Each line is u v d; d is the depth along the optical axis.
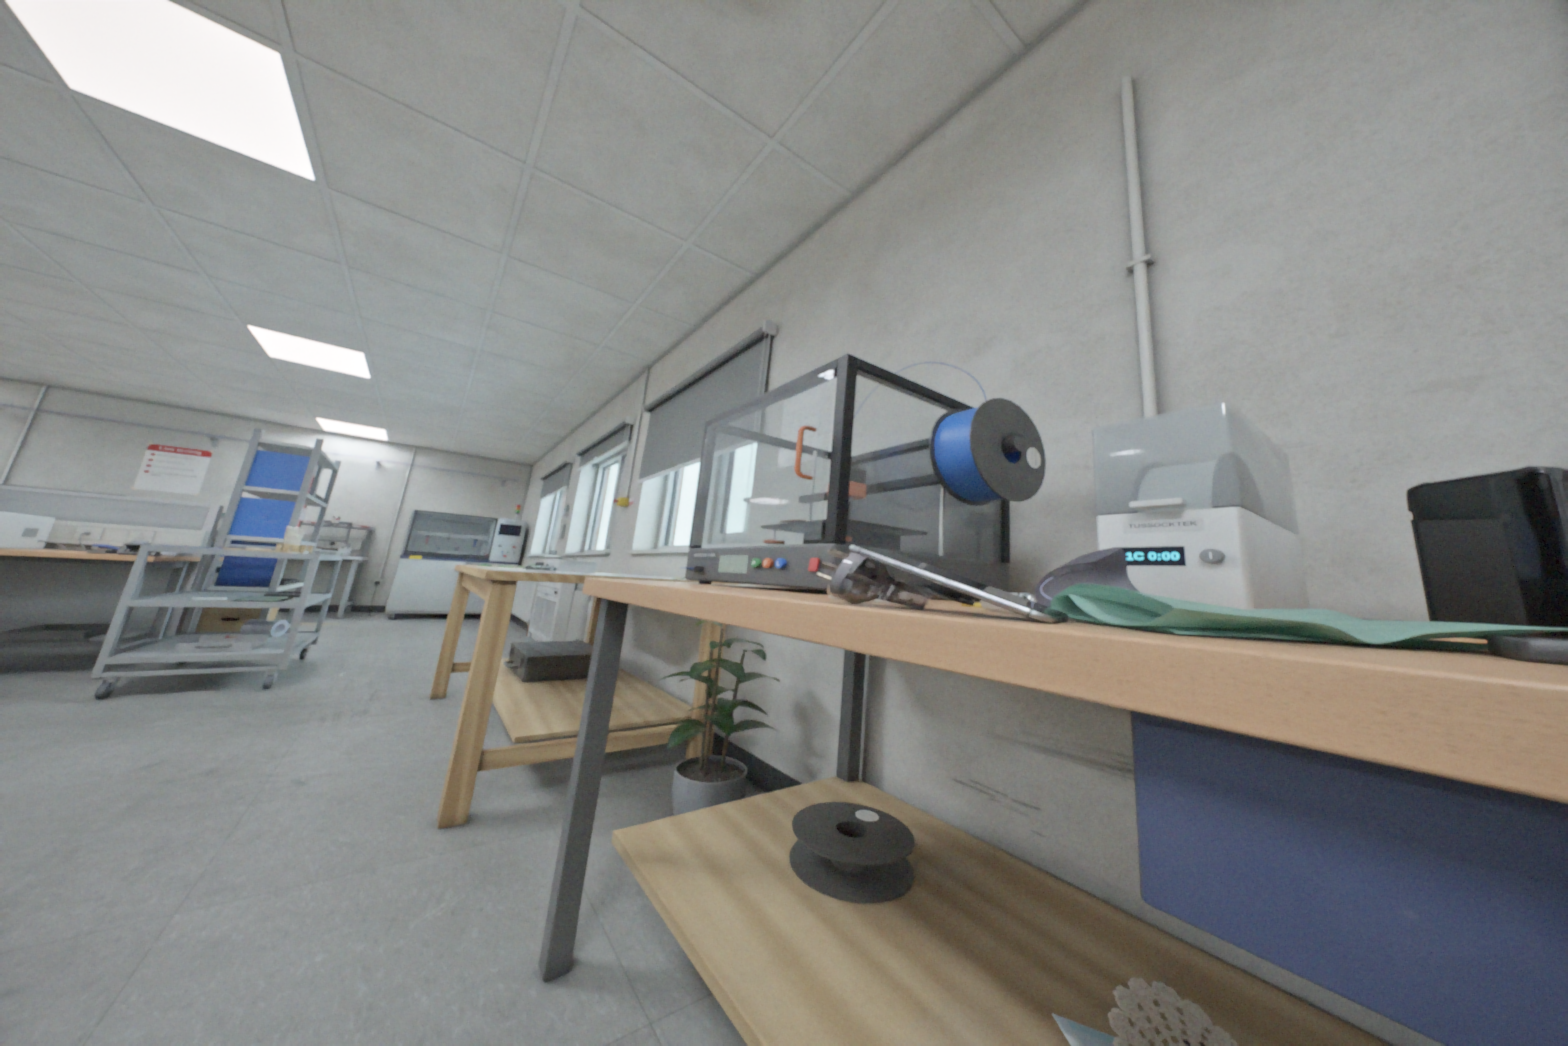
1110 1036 0.478
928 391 0.737
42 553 2.129
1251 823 0.188
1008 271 1.134
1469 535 0.341
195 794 1.231
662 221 1.887
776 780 1.410
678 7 1.171
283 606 2.251
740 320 2.254
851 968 0.577
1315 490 0.664
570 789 0.809
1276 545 0.467
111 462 4.517
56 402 4.376
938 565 0.701
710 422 0.945
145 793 1.221
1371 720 0.152
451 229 2.002
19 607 2.440
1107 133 1.009
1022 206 1.140
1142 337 0.857
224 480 4.922
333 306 2.679
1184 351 0.820
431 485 5.925
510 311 2.624
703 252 2.050
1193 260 0.837
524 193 1.782
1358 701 0.155
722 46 1.251
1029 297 1.076
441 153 1.631
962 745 0.989
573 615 3.177
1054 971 0.591
